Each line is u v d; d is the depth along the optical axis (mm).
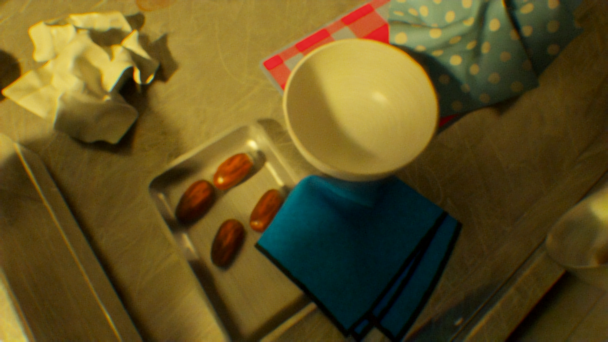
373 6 470
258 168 392
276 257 337
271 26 460
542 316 270
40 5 466
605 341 204
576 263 208
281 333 336
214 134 406
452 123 412
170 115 414
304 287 328
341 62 386
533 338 256
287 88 342
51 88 413
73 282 275
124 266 355
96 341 252
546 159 402
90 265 319
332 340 335
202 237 365
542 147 407
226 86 428
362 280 331
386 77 389
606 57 452
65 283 264
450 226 369
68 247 304
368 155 385
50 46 387
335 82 401
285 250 335
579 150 407
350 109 407
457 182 391
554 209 320
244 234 367
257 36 454
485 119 419
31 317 209
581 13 476
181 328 337
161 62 439
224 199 379
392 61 372
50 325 219
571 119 421
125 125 396
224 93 425
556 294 280
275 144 403
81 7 466
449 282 355
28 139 400
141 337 333
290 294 347
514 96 430
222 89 427
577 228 222
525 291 258
